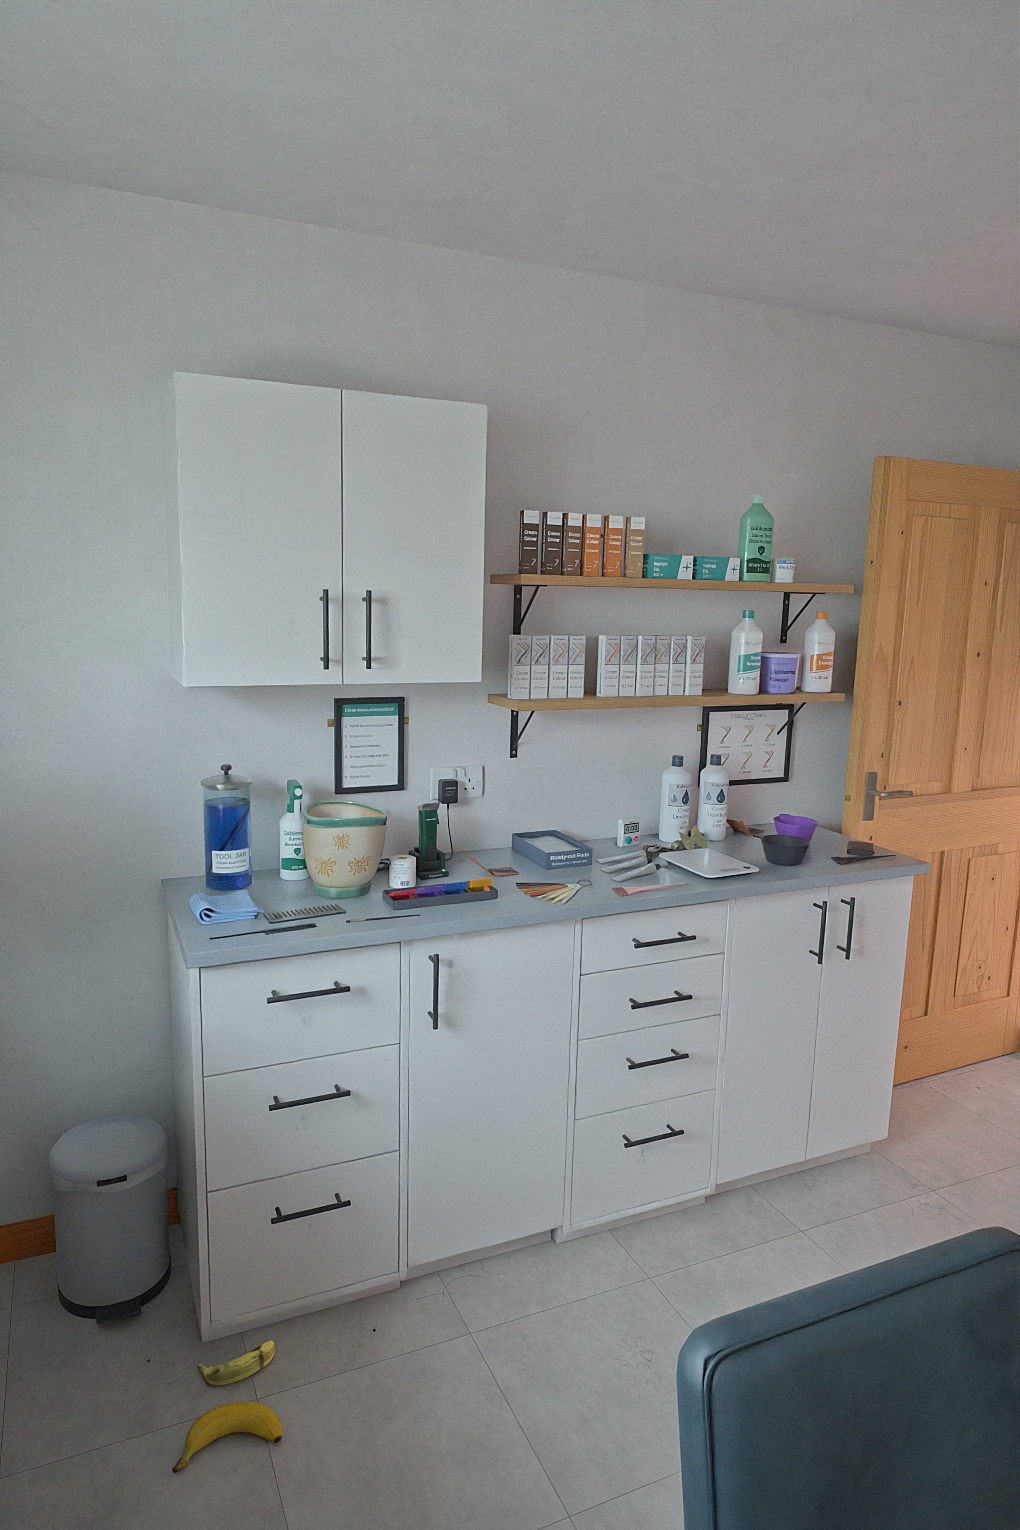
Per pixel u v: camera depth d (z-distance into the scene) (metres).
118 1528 1.648
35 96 1.640
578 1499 1.721
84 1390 1.928
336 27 1.417
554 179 1.919
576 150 1.791
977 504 2.927
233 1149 1.976
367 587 2.094
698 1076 2.447
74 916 2.231
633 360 2.566
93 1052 2.300
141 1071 2.354
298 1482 1.741
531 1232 2.314
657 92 1.578
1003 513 2.996
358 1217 2.120
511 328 2.417
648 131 1.711
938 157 1.785
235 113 1.682
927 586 2.899
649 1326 2.132
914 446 3.001
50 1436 1.822
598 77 1.537
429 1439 1.835
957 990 3.274
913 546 2.848
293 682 2.064
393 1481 1.747
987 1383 0.973
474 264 2.352
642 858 2.487
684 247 2.276
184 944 1.878
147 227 2.057
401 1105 2.114
